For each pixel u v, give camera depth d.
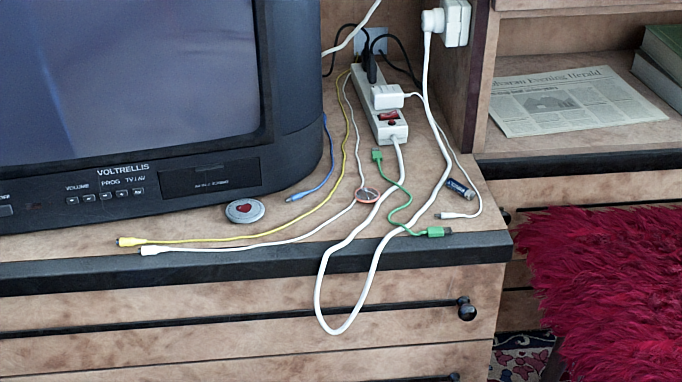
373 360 1.045
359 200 0.993
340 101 1.269
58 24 0.807
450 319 1.009
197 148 0.944
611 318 0.912
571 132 1.164
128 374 1.013
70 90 0.854
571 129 1.167
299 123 0.981
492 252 0.922
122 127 0.901
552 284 1.003
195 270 0.893
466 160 1.093
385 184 1.039
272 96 0.931
